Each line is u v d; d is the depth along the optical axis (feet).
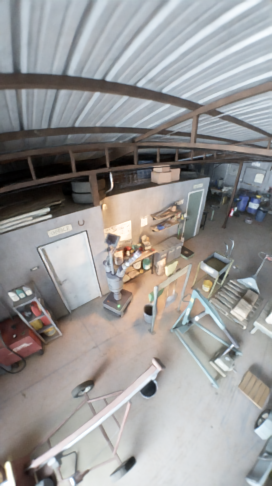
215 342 9.857
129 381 8.155
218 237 21.221
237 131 9.985
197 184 16.478
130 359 9.211
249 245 19.499
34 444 5.339
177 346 9.819
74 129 5.848
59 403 7.029
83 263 10.832
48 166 11.976
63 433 5.906
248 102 5.209
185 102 4.841
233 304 11.929
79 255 10.329
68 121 5.212
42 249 8.559
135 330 10.858
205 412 6.662
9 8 1.101
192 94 4.498
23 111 3.803
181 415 6.655
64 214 8.428
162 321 11.405
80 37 1.952
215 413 6.565
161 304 12.668
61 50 2.064
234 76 3.428
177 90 4.187
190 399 7.252
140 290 13.930
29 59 2.044
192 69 3.260
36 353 9.223
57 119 4.805
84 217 9.102
